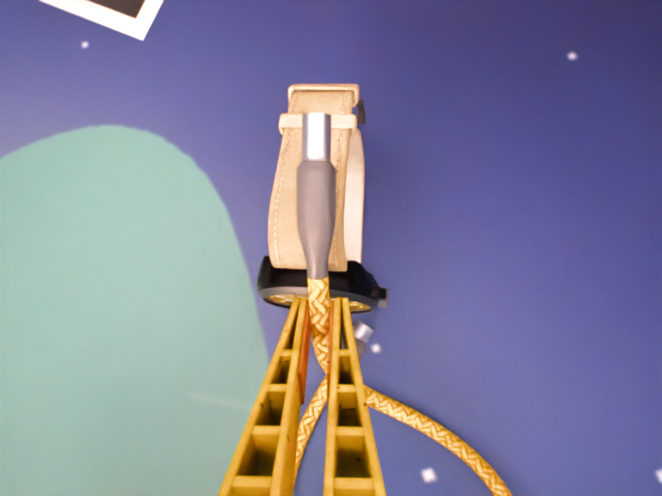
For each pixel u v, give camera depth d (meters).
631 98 0.215
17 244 0.248
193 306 0.230
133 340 0.231
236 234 0.232
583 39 0.222
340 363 0.132
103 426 0.227
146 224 0.239
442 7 0.234
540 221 0.213
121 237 0.240
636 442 0.195
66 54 0.260
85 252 0.242
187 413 0.223
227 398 0.221
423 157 0.224
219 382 0.223
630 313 0.202
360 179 0.224
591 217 0.210
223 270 0.230
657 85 0.214
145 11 0.256
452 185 0.221
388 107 0.230
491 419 0.204
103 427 0.227
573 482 0.196
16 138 0.257
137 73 0.252
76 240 0.243
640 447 0.195
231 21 0.249
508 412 0.204
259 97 0.240
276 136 0.236
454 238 0.217
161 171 0.242
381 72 0.233
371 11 0.238
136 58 0.253
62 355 0.235
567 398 0.201
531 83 0.222
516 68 0.224
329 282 0.160
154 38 0.254
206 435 0.220
